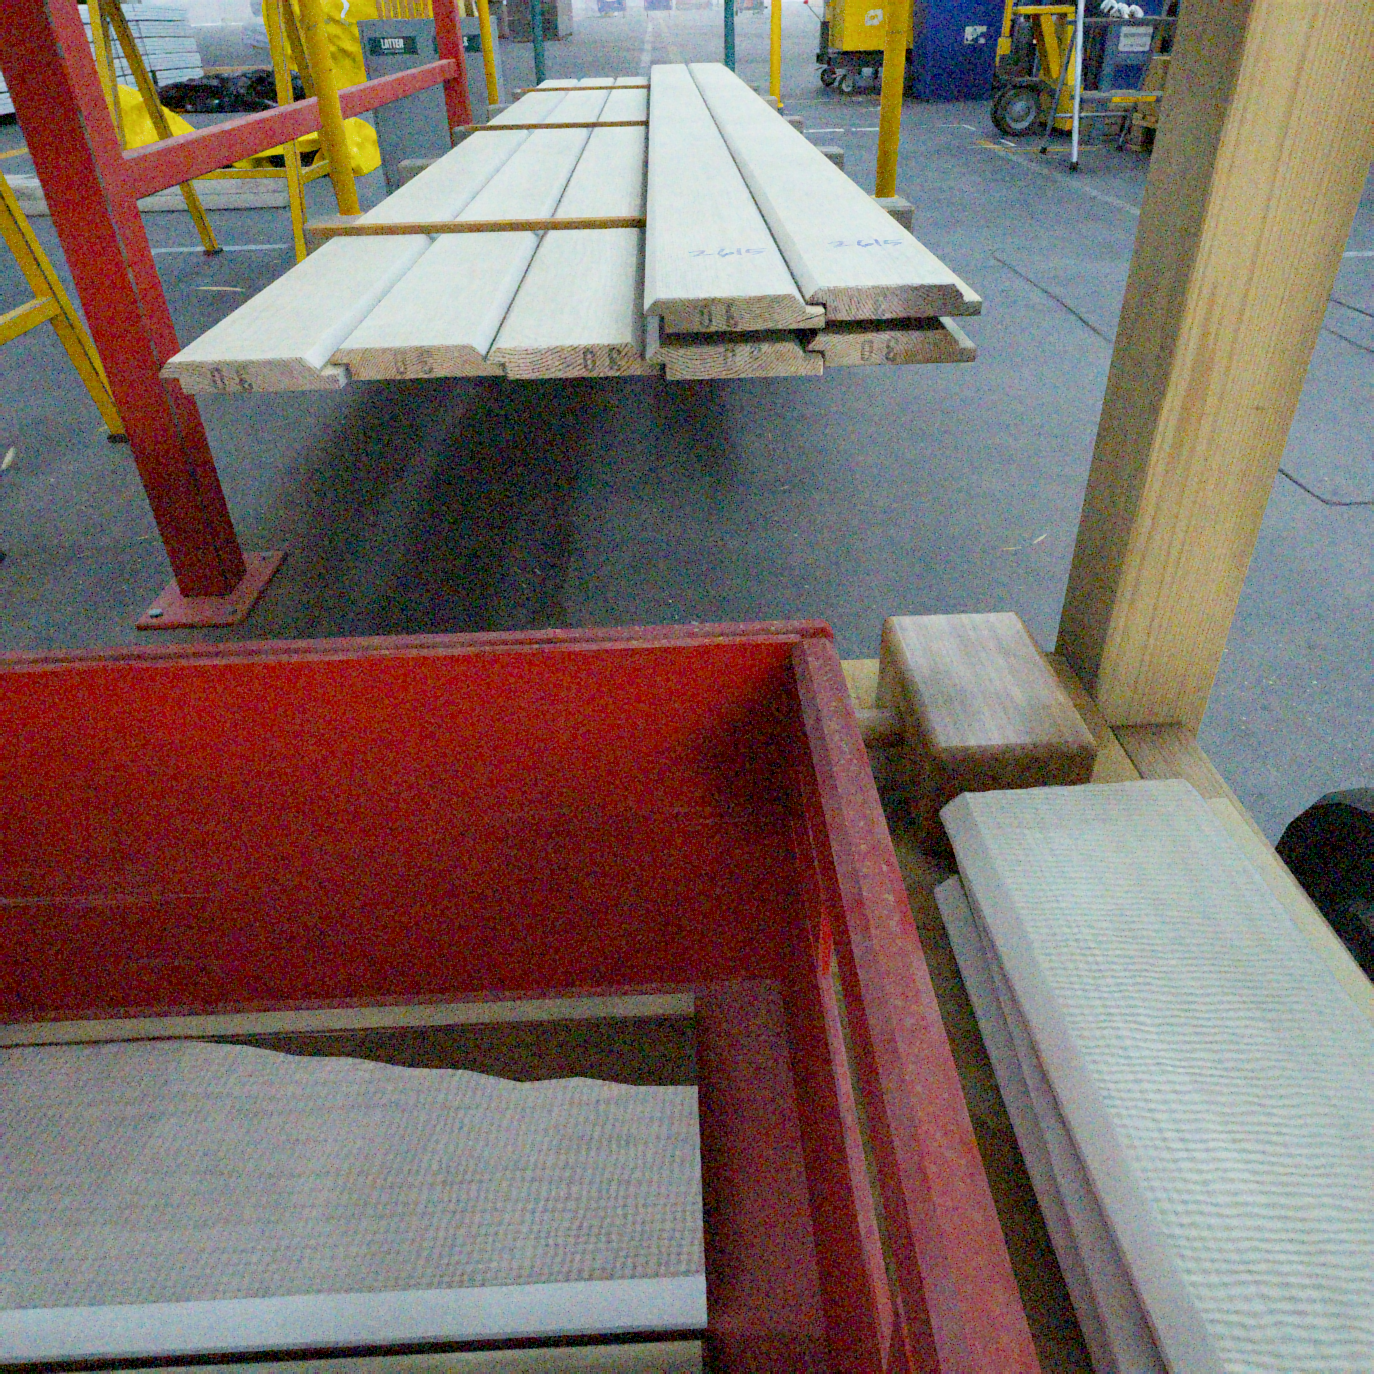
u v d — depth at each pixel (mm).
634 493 1465
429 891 383
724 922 398
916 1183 179
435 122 3356
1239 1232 269
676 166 1228
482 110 3343
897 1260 188
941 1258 167
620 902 390
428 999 412
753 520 1380
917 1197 177
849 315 714
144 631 1170
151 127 5108
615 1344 294
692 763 354
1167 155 481
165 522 1165
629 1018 377
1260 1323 250
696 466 1544
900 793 528
